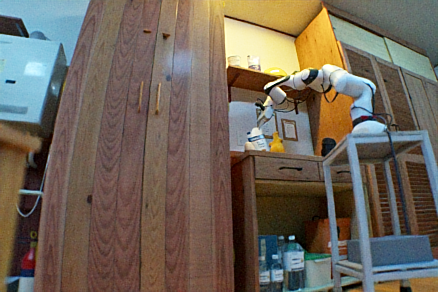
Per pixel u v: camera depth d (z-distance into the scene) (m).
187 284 1.085
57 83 1.524
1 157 0.358
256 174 1.317
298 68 2.475
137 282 1.018
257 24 2.469
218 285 1.127
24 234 1.289
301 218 1.915
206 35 1.567
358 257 0.983
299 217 1.912
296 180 1.392
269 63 2.354
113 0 1.422
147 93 1.309
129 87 1.285
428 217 1.847
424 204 1.737
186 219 1.179
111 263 1.008
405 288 1.041
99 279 0.970
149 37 1.421
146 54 1.379
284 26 2.495
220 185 1.288
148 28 1.439
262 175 1.327
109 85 1.251
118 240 1.049
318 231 1.574
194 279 1.102
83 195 1.055
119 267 1.014
